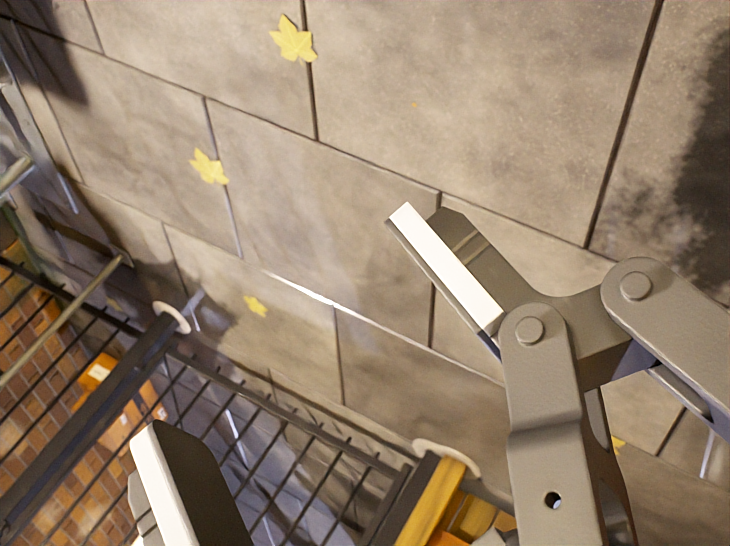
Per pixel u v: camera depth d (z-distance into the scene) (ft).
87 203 8.447
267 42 5.141
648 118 4.043
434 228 0.546
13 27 6.670
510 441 0.421
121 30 5.888
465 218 0.538
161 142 6.741
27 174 8.659
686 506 6.504
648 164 4.247
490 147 4.769
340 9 4.607
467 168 5.003
